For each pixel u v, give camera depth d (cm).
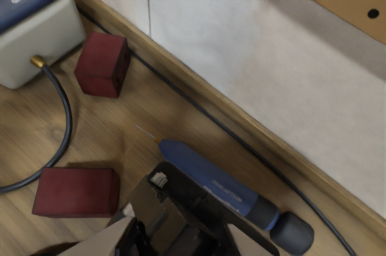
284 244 28.9
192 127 37.0
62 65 38.9
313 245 32.2
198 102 38.8
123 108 37.0
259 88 30.7
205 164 31.5
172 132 36.4
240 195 30.2
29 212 30.3
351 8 16.3
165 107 37.9
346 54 20.8
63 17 33.7
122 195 32.2
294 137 32.7
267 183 34.8
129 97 37.9
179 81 40.0
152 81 39.4
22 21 30.2
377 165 26.8
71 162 33.1
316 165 33.7
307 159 33.7
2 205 30.3
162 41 38.0
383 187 28.4
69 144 34.1
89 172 27.8
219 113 38.4
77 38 37.8
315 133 29.6
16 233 29.3
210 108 38.6
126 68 39.1
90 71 33.0
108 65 33.6
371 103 22.3
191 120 37.4
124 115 36.6
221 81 34.9
